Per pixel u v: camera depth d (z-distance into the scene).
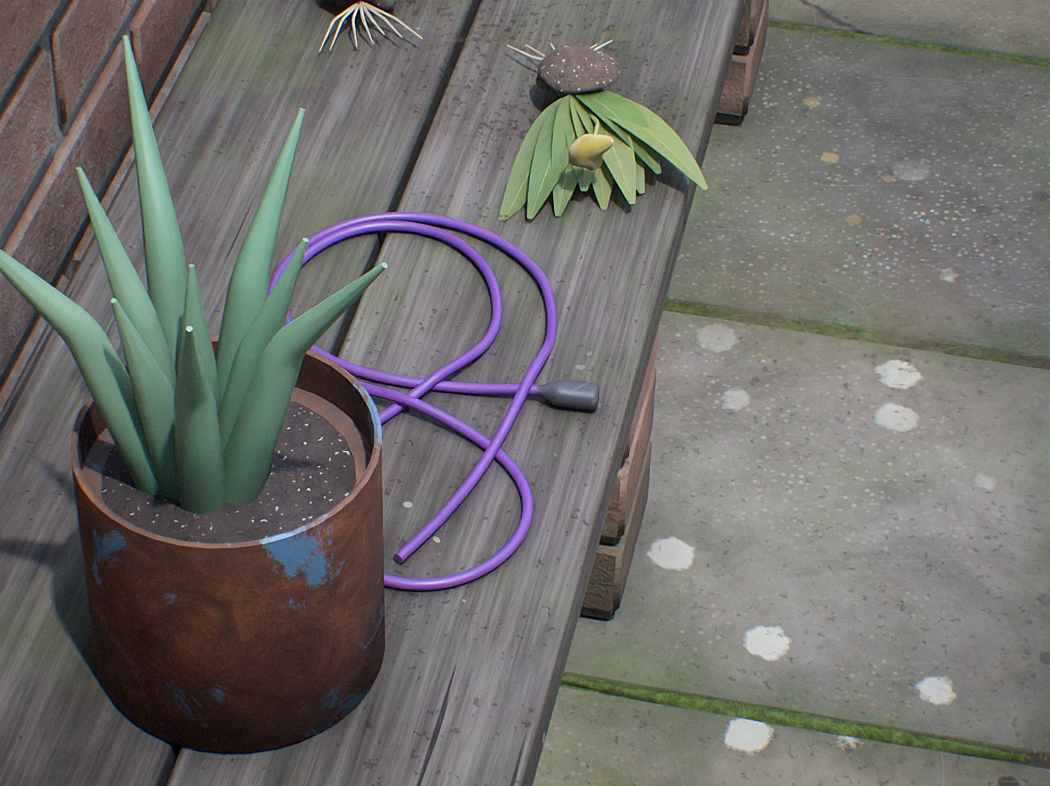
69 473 1.321
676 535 1.956
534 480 1.324
